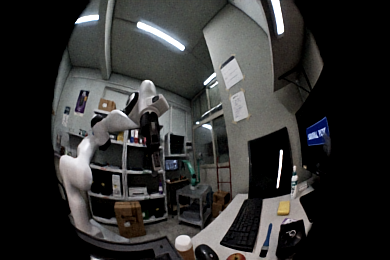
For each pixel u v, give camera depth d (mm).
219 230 260
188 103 3368
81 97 762
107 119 346
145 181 1748
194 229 1172
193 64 2063
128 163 1575
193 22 1155
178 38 1425
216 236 229
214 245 186
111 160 1293
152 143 200
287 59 165
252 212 262
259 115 530
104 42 662
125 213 778
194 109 3527
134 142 1507
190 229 1179
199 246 171
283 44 125
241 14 589
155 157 204
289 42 97
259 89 531
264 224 168
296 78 214
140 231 832
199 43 1563
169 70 2140
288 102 322
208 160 2568
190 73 2323
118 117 378
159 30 1190
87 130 910
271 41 149
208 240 217
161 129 2379
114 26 670
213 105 2592
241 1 397
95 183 683
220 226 284
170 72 2205
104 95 1347
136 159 1734
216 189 2046
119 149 1490
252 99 585
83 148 170
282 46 135
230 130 742
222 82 858
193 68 2177
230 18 743
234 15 681
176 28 1230
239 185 594
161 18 992
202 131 3557
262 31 423
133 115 316
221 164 2055
